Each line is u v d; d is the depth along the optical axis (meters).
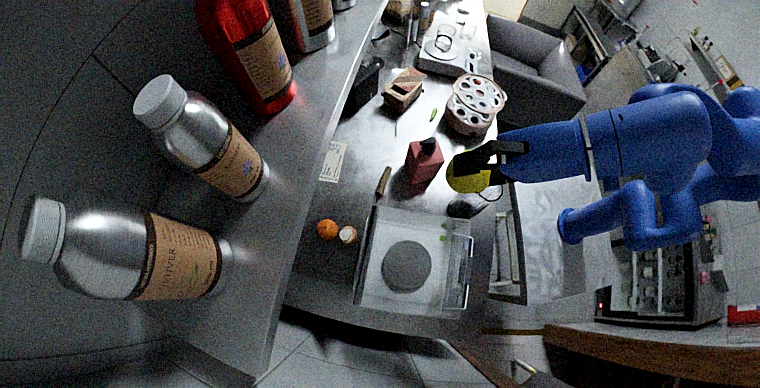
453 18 1.052
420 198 0.685
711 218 0.604
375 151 0.739
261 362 0.171
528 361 1.182
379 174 0.711
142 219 0.107
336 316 0.559
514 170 0.245
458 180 0.322
